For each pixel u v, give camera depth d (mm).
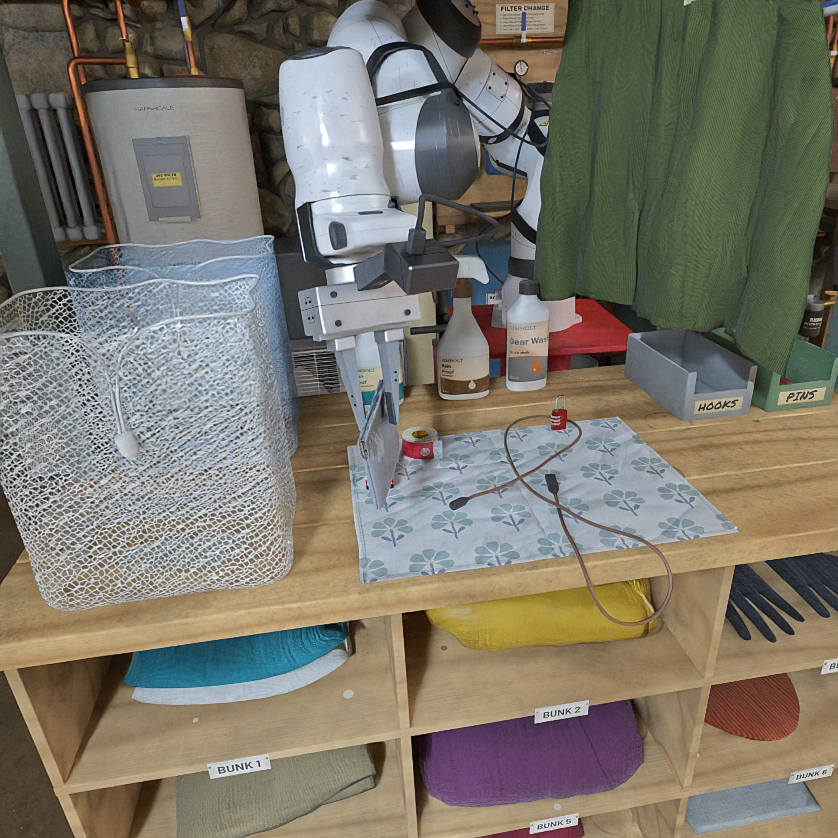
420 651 837
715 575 729
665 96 753
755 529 673
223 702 762
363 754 875
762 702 977
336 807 864
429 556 653
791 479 760
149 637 586
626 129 828
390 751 938
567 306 1274
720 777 880
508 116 1067
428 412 980
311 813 858
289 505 686
